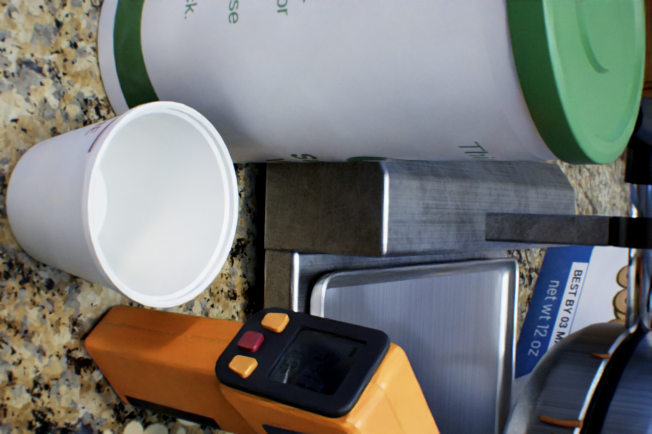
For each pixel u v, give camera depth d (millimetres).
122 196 356
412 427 293
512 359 600
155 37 332
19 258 329
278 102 308
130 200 354
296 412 278
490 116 265
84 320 356
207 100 327
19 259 329
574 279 730
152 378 335
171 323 334
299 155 337
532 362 700
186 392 326
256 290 446
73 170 285
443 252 429
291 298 416
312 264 425
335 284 435
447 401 540
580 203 837
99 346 344
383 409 277
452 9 251
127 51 343
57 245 298
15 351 328
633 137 386
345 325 295
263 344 298
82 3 348
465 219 445
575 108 251
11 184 319
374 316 467
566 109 247
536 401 390
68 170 287
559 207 555
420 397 296
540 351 703
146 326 339
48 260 317
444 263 510
